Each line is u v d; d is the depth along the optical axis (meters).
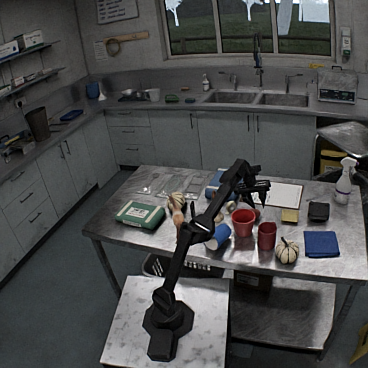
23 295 2.275
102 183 3.672
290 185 1.670
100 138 3.543
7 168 2.379
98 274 2.461
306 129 2.762
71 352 1.803
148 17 3.274
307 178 3.029
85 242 2.831
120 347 1.065
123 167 3.968
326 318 1.624
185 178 1.872
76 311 2.129
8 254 2.384
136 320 1.177
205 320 1.147
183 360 0.998
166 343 1.017
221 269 1.819
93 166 3.479
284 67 3.045
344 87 2.627
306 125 2.741
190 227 1.075
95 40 3.680
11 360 1.701
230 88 3.410
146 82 3.757
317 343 1.491
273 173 3.153
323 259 1.187
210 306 1.205
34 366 1.679
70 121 3.179
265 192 1.213
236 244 1.348
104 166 3.677
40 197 2.745
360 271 1.088
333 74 2.606
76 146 3.168
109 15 3.401
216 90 3.396
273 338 1.586
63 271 2.514
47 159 2.789
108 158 3.736
